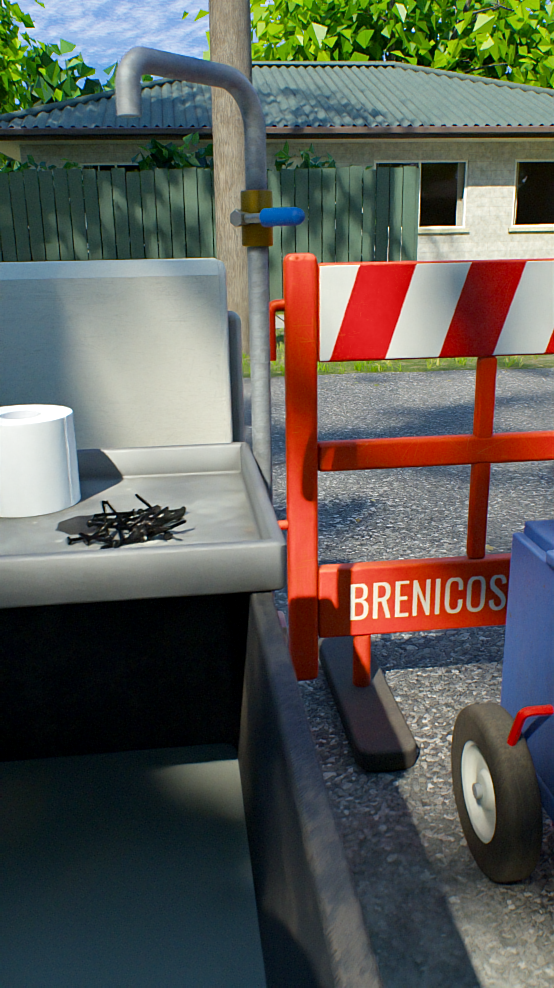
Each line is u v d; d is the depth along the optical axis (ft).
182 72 2.625
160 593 2.250
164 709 3.647
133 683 3.591
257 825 2.534
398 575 4.653
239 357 4.103
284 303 4.152
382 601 4.690
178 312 3.874
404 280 4.168
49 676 3.533
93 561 2.200
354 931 1.174
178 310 3.872
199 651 3.583
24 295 3.776
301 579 4.567
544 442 4.528
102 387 3.908
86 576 2.210
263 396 3.234
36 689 3.544
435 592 4.713
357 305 4.177
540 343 4.351
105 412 3.935
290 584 4.589
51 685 3.547
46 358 3.849
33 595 2.208
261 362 3.192
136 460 3.297
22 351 3.829
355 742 4.328
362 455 4.424
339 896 1.237
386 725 4.456
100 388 3.908
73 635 3.490
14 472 2.814
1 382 3.849
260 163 2.984
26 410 3.007
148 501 3.018
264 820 2.235
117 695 3.599
